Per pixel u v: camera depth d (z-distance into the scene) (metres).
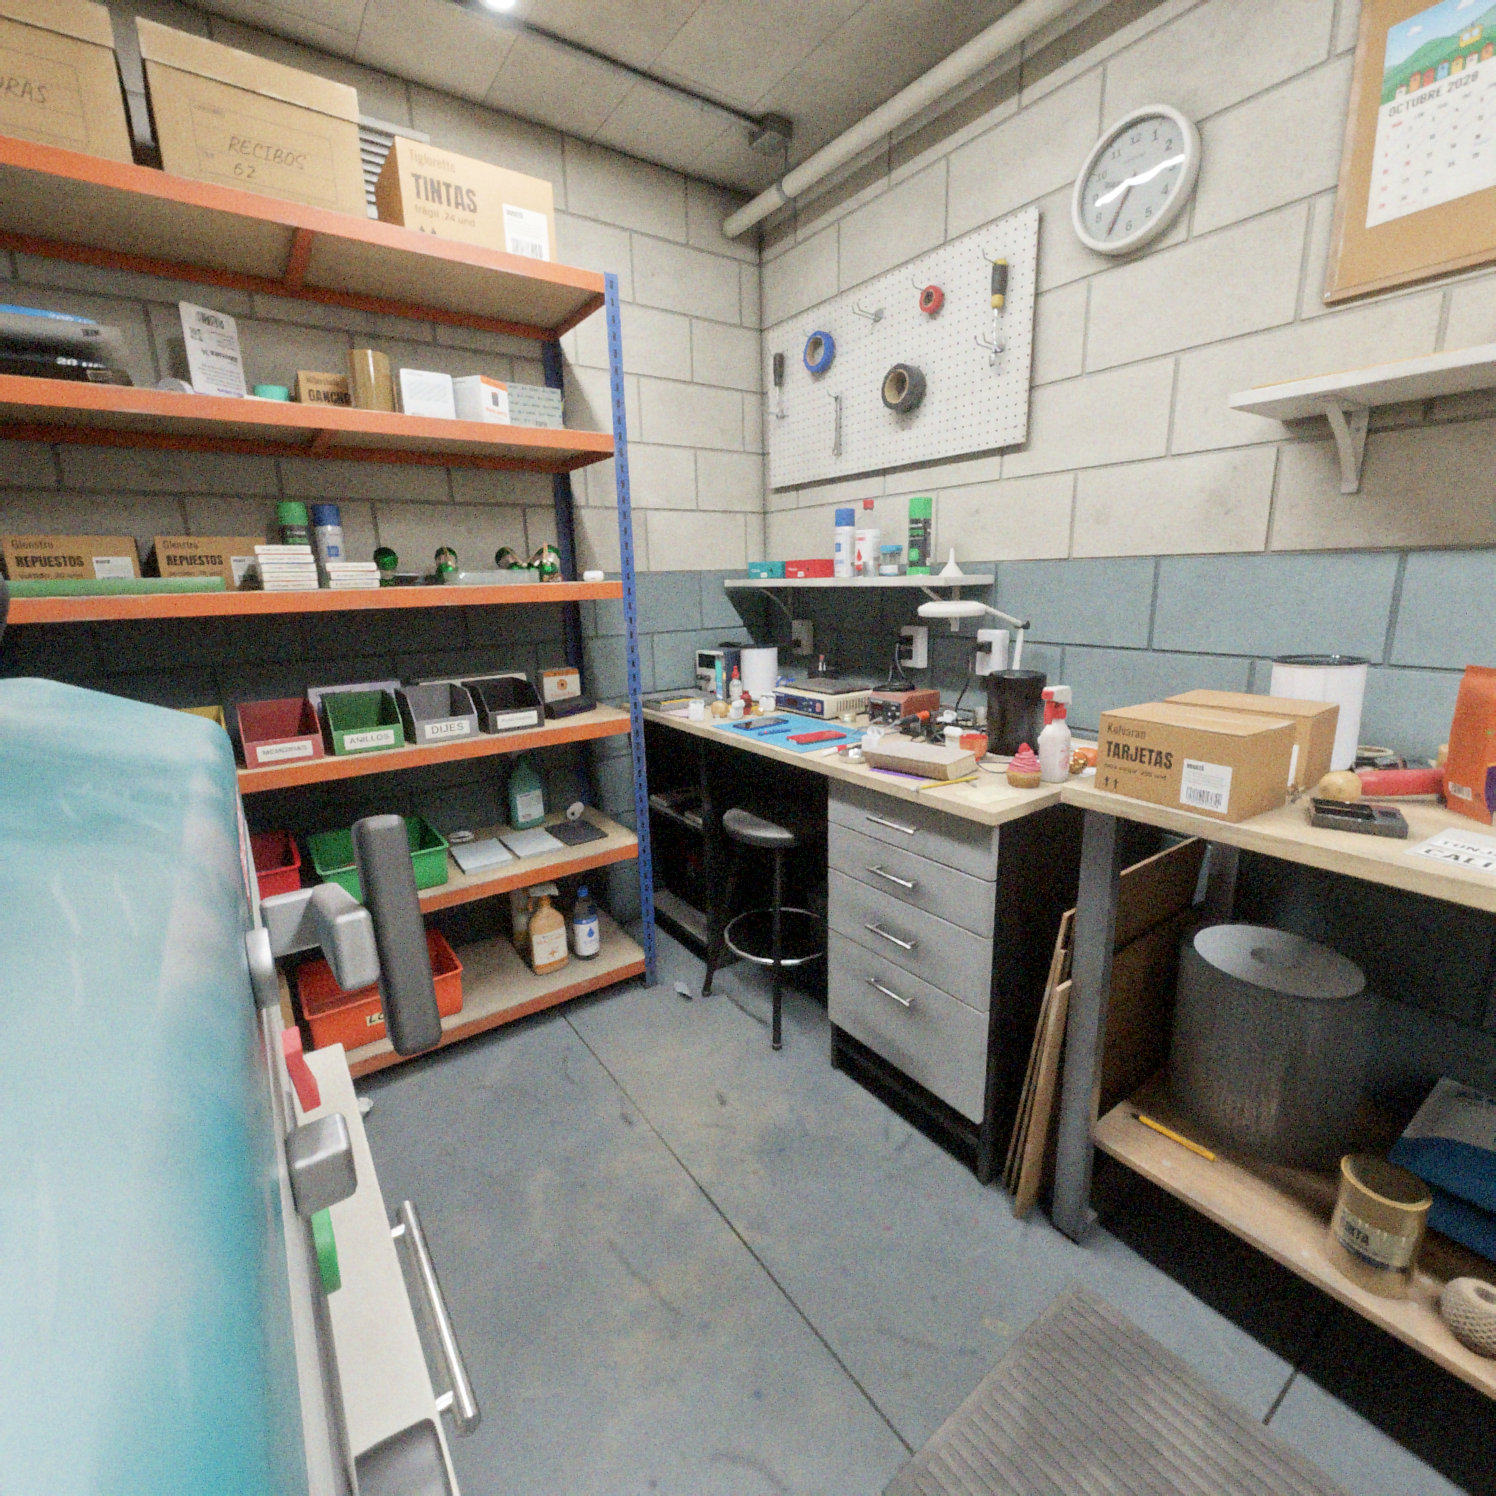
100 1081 0.076
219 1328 0.057
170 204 1.340
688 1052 1.833
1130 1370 1.080
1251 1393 1.049
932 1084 1.462
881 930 1.520
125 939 0.105
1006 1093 1.402
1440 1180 1.013
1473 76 1.065
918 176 1.876
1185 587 1.498
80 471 1.550
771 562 2.390
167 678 1.691
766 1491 0.951
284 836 1.808
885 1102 1.643
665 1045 1.863
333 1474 0.122
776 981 1.833
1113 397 1.560
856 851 1.548
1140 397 1.516
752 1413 1.040
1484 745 0.903
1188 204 1.395
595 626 2.293
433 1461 0.140
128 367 1.503
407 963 0.154
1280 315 1.304
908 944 1.427
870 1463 0.979
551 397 1.868
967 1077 1.381
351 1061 1.677
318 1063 0.363
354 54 1.687
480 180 1.599
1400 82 1.127
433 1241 1.325
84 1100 0.072
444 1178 1.465
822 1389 1.069
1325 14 1.198
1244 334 1.354
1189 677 1.517
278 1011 0.299
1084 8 1.495
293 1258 0.120
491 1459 0.994
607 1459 0.990
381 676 1.954
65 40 1.191
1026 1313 1.170
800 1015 1.975
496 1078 1.755
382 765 1.606
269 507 1.751
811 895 2.252
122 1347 0.051
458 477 1.985
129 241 1.478
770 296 2.406
